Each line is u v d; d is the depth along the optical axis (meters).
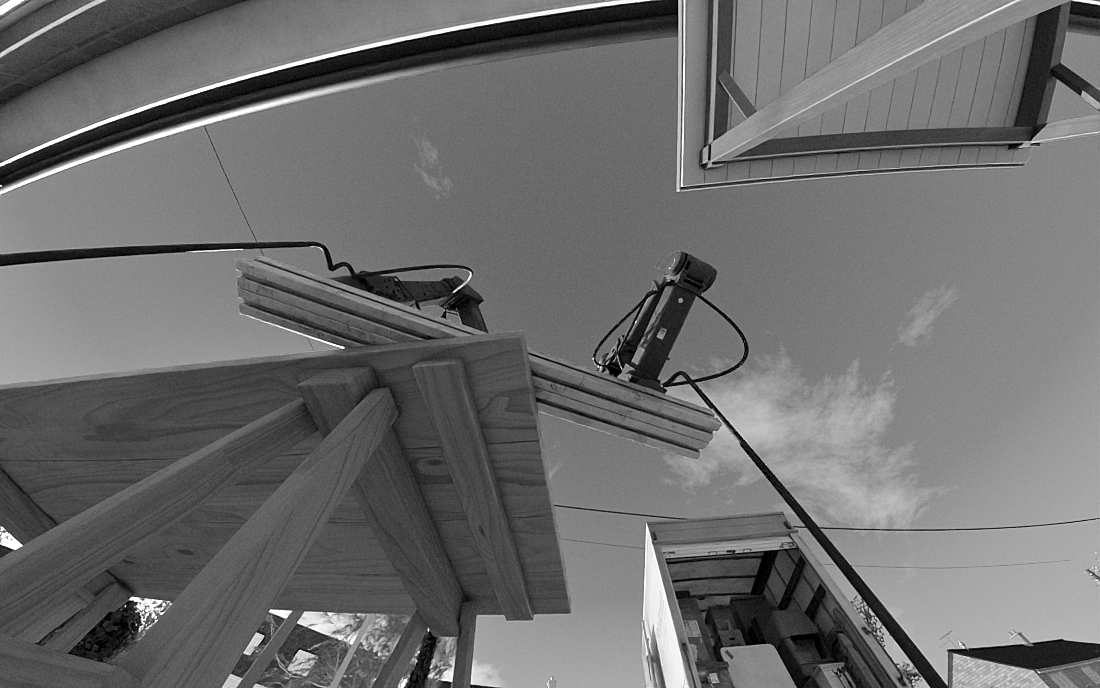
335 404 0.317
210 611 0.128
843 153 1.525
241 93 1.603
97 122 1.579
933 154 1.501
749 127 1.126
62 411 0.397
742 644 3.910
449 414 0.351
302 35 1.445
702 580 4.783
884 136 1.394
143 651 0.107
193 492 0.231
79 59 1.429
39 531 0.502
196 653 0.118
